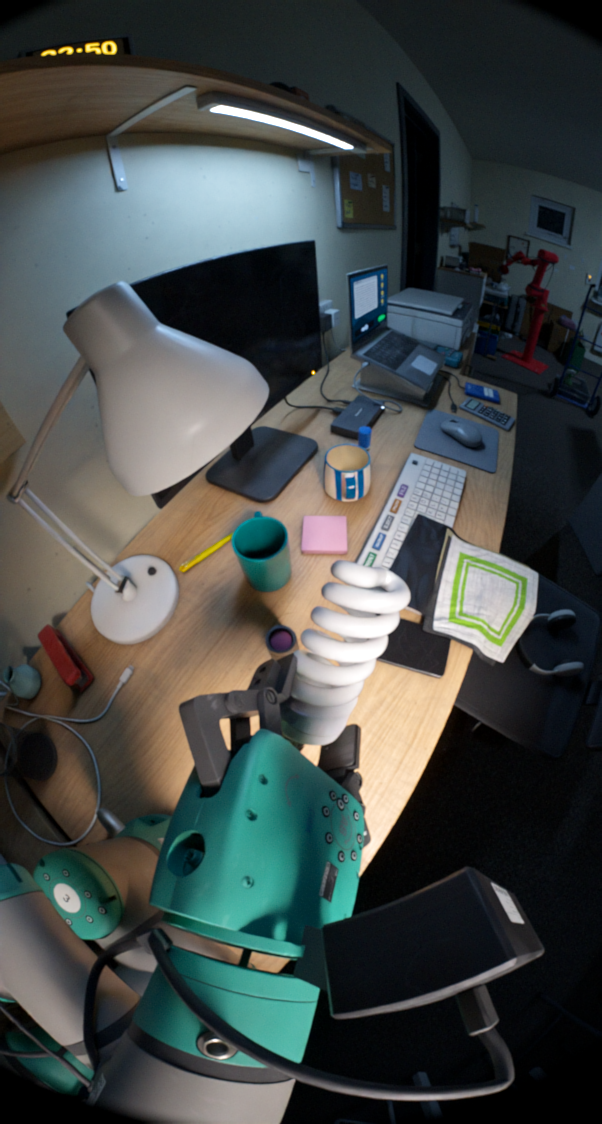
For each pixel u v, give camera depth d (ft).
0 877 0.225
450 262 6.260
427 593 1.549
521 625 1.489
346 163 1.954
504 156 4.533
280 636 1.290
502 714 1.908
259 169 1.435
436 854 2.272
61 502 1.636
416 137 3.275
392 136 2.177
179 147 0.940
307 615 1.618
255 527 1.659
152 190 1.057
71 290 1.110
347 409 2.552
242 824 0.310
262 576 1.567
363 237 3.006
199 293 1.193
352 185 2.234
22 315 0.977
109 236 1.078
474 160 5.824
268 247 1.349
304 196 1.929
